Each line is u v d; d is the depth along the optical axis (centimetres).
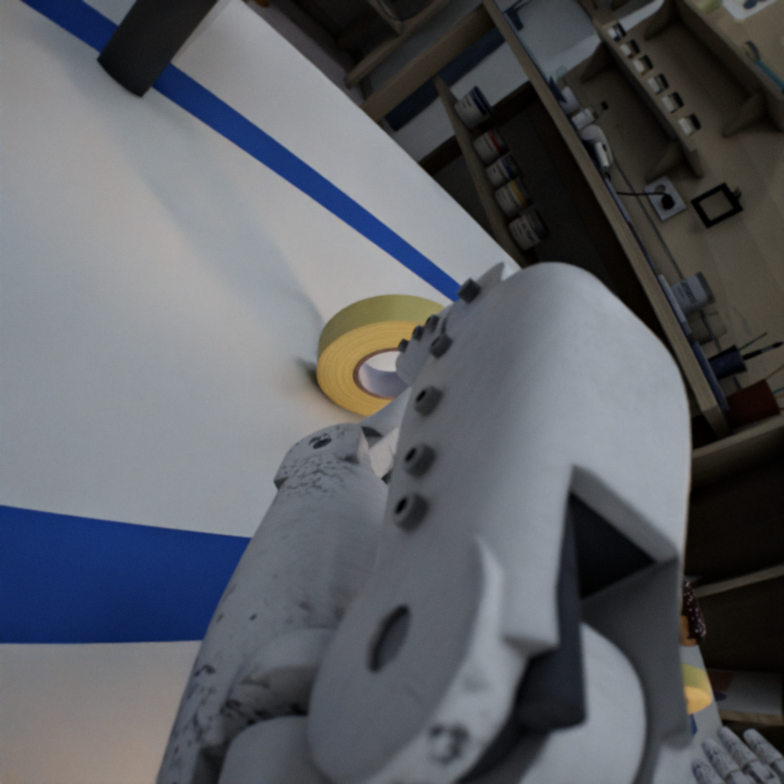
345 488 7.9
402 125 255.7
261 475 22.4
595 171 117.4
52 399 16.4
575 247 178.3
